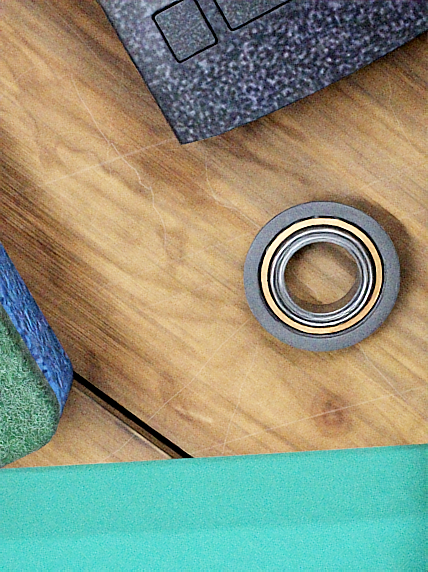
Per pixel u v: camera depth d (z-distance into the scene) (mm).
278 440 317
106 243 304
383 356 310
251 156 297
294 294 306
